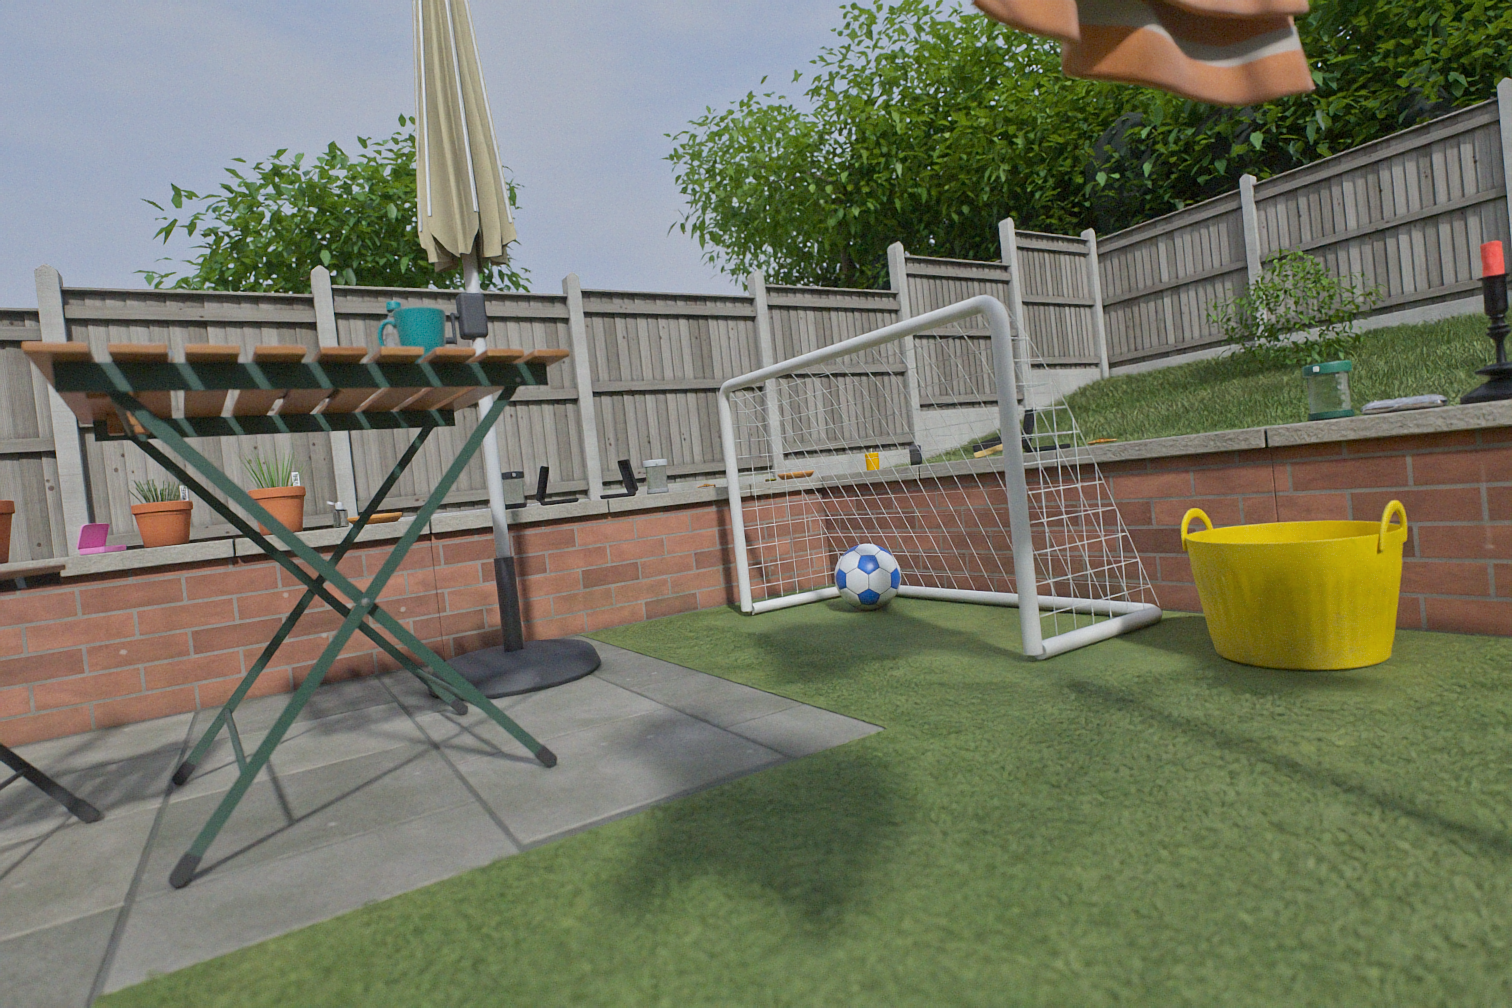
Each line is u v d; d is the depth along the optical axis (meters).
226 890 1.036
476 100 2.135
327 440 5.013
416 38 2.129
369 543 2.417
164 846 1.212
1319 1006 0.616
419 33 2.062
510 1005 0.728
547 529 2.711
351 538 1.709
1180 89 0.937
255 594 2.256
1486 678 1.323
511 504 2.705
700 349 6.470
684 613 2.956
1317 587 1.426
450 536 2.542
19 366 4.246
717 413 6.529
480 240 2.087
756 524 3.159
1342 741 1.128
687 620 2.789
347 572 2.382
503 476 2.702
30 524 4.239
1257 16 0.973
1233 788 1.007
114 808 1.419
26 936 0.967
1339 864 0.816
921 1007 0.669
